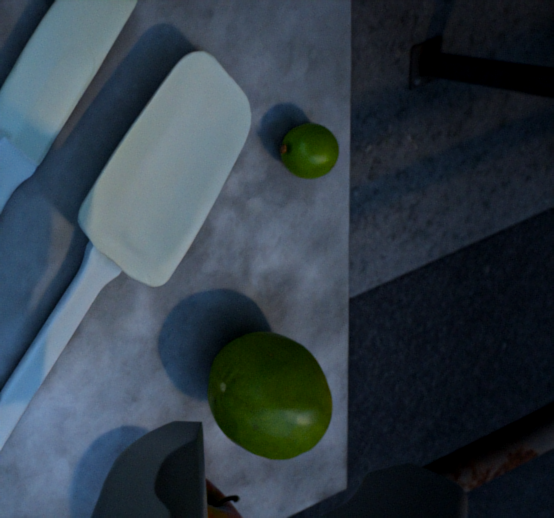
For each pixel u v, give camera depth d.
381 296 1.122
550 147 1.103
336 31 0.288
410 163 1.033
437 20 0.951
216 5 0.268
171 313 0.319
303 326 0.345
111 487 0.187
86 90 0.266
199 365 0.335
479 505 1.429
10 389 0.299
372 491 0.171
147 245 0.283
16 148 0.255
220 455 0.363
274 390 0.289
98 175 0.281
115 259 0.279
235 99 0.270
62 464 0.334
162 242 0.284
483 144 1.060
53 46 0.244
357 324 1.130
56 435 0.326
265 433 0.293
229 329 0.332
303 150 0.282
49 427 0.323
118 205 0.272
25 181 0.273
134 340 0.318
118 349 0.318
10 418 0.305
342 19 0.287
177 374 0.334
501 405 1.323
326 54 0.291
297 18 0.281
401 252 1.096
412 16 0.938
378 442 1.259
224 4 0.269
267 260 0.323
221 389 0.306
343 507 0.163
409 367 1.206
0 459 0.322
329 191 0.318
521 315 1.240
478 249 1.145
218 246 0.312
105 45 0.249
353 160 1.000
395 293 1.129
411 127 1.008
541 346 1.290
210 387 0.313
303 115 0.299
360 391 1.193
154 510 0.173
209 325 0.328
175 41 0.269
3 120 0.250
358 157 1.001
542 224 1.167
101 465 0.342
